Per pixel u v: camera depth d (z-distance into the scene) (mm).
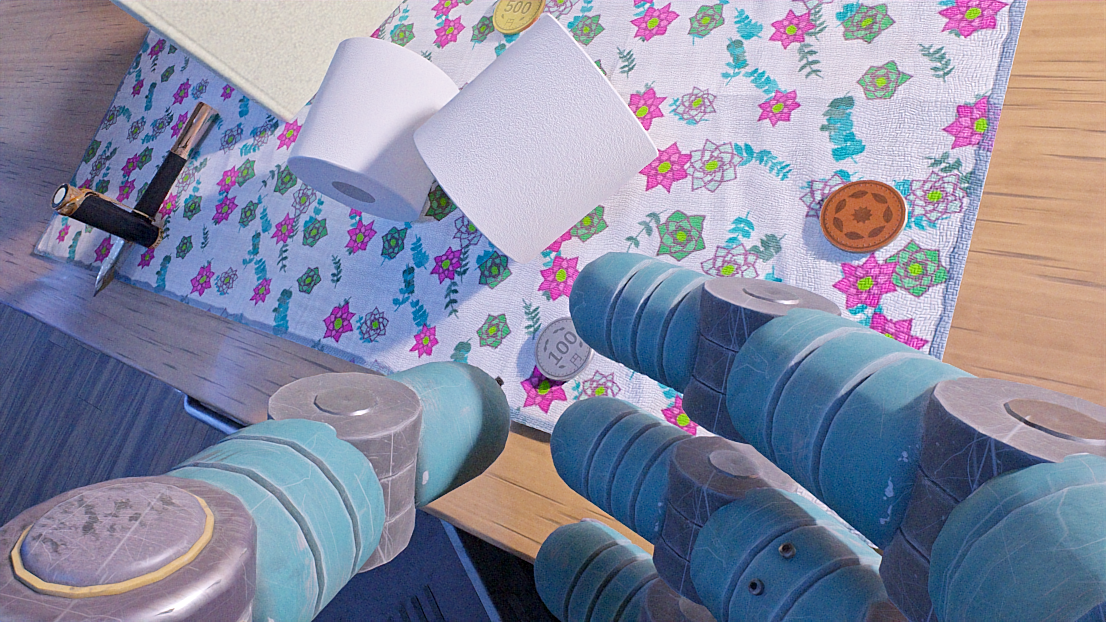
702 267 222
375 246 298
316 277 310
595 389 225
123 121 458
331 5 333
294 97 354
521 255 227
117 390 1857
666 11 266
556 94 203
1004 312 178
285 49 335
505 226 215
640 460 150
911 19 217
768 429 114
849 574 112
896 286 192
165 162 388
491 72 215
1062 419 85
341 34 345
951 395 89
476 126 209
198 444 1622
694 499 136
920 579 87
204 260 357
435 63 322
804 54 231
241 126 385
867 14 225
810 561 115
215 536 97
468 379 167
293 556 109
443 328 264
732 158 230
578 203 221
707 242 224
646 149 216
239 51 325
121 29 517
